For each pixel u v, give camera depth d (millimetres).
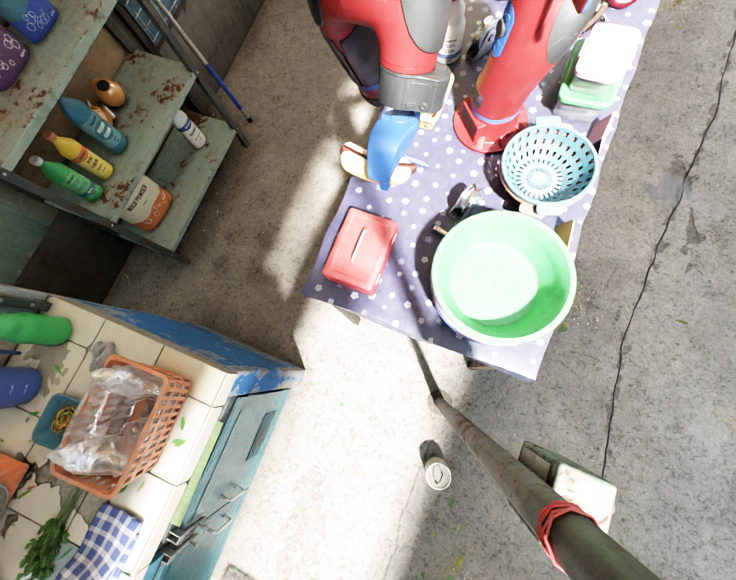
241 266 1844
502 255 862
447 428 1550
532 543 1419
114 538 829
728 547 1355
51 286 1619
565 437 1489
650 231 1641
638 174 1709
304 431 1618
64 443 776
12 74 1087
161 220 1778
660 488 1414
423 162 999
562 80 950
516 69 773
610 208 1687
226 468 1195
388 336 1672
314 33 2138
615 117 980
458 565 1430
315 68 2079
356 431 1592
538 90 1026
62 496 881
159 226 1771
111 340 961
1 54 1051
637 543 1383
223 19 1996
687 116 1746
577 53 954
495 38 759
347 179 1888
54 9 1129
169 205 1786
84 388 939
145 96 1504
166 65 1529
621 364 1528
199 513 1118
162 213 1751
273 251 1842
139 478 869
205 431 894
